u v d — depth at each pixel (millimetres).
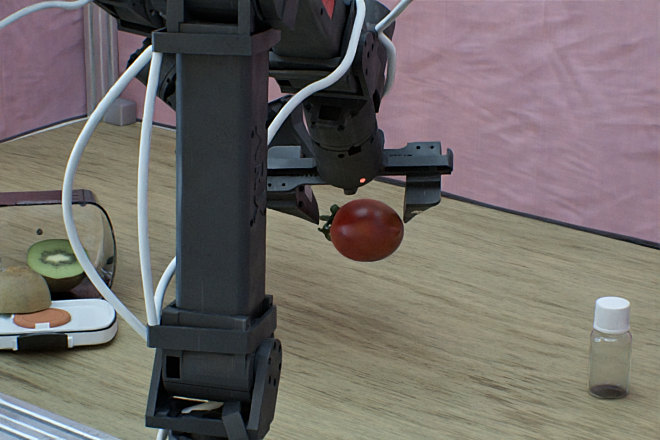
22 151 2229
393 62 1523
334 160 1549
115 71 2343
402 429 1512
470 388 1588
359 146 1540
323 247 1918
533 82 1962
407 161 1595
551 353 1660
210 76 1217
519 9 1949
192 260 1253
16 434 1435
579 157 1951
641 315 1746
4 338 1643
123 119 2329
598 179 1944
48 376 1608
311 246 1920
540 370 1625
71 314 1690
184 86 1224
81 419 1527
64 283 1754
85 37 2327
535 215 2003
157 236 1947
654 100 1882
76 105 2354
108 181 2121
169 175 2143
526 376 1612
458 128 2042
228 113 1220
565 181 1969
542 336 1697
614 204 1942
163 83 1725
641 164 1911
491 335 1699
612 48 1895
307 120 1523
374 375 1613
